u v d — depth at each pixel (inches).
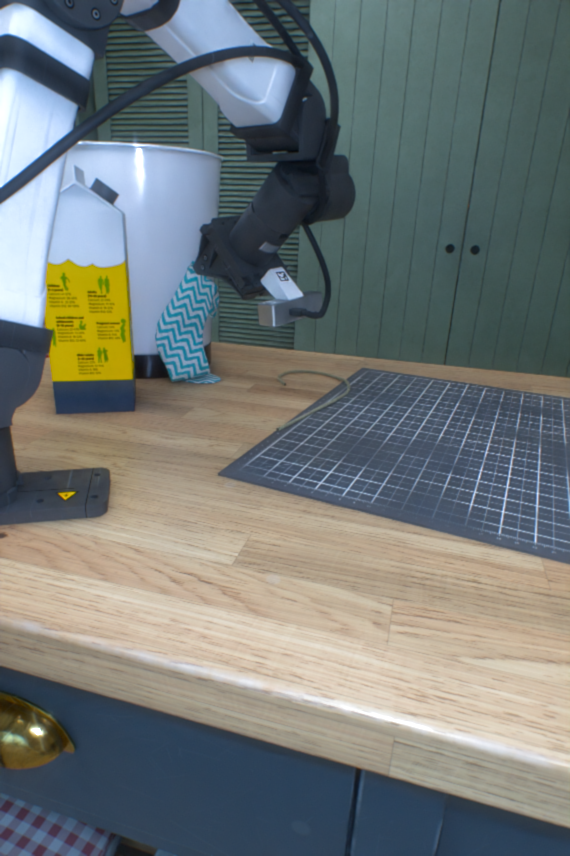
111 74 103.60
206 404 26.89
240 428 24.00
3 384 14.92
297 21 15.97
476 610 13.19
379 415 26.02
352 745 10.64
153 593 13.33
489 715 10.37
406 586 13.97
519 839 12.47
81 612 12.61
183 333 29.31
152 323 29.42
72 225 22.09
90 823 16.73
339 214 25.14
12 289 14.86
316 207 24.03
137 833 16.21
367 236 86.17
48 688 14.72
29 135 14.34
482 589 13.97
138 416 24.94
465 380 32.92
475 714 10.38
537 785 9.74
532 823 12.20
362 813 12.92
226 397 28.06
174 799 14.88
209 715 11.48
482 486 19.30
